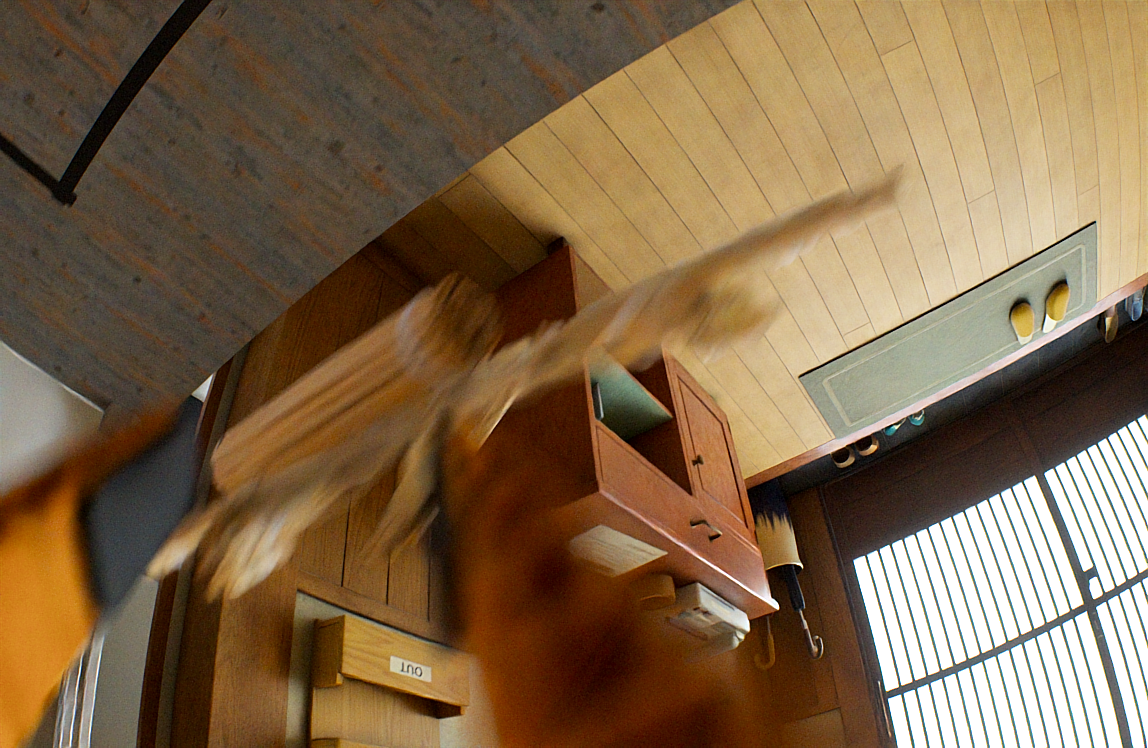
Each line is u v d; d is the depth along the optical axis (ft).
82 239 1.887
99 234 1.887
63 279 2.003
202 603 2.994
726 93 4.599
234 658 2.764
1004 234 5.723
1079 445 7.660
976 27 4.019
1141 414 7.104
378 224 2.036
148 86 1.526
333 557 3.668
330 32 1.522
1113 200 5.313
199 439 3.718
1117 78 4.159
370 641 3.264
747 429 7.941
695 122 4.790
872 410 7.846
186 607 3.111
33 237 1.829
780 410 7.702
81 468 0.170
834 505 9.781
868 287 6.238
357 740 3.117
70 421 2.434
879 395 7.615
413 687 3.345
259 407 3.673
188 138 1.689
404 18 1.524
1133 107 4.374
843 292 6.275
